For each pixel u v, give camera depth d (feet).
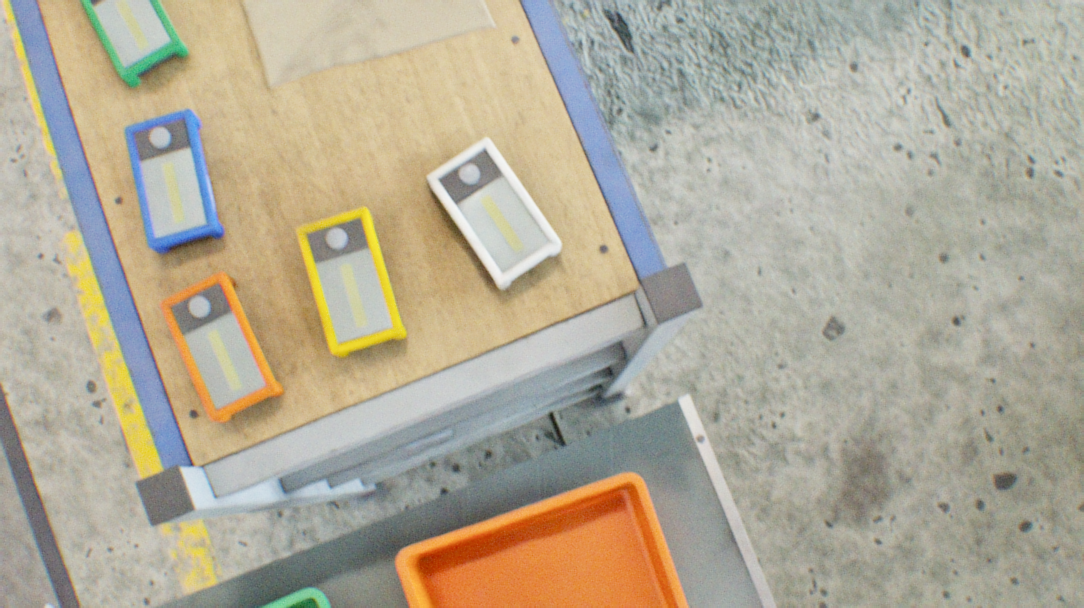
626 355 4.951
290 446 3.840
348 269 3.800
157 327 3.885
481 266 3.912
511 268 3.788
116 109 3.979
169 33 3.885
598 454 4.747
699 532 4.708
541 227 3.804
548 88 3.987
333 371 3.868
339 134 3.967
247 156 3.958
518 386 4.915
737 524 4.709
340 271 3.801
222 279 3.780
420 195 3.941
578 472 4.738
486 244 3.813
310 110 3.978
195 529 7.412
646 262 3.917
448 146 3.962
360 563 4.691
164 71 3.996
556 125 3.971
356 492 6.715
